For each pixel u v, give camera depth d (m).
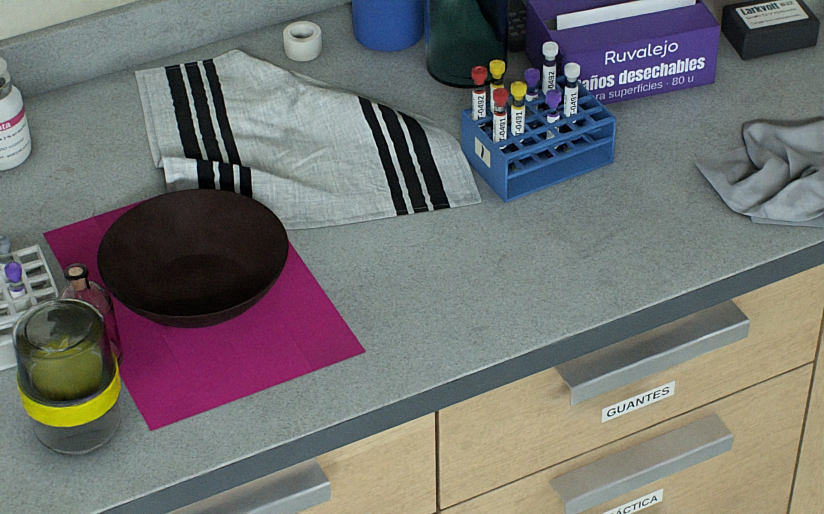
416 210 1.840
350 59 2.033
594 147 1.865
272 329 1.719
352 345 1.702
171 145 1.924
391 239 1.811
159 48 2.034
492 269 1.777
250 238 1.782
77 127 1.951
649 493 1.972
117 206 1.855
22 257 1.800
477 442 1.780
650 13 1.959
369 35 2.036
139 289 1.753
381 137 1.910
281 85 1.978
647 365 1.772
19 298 1.672
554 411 1.807
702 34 1.941
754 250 1.791
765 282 1.797
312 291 1.757
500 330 1.715
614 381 1.764
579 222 1.825
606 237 1.808
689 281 1.760
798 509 2.137
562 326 1.717
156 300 1.748
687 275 1.766
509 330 1.714
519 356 1.693
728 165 1.876
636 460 1.891
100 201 1.861
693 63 1.964
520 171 1.833
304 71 2.018
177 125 1.949
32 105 1.981
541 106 1.914
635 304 1.737
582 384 1.745
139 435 1.624
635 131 1.931
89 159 1.911
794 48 2.029
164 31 2.023
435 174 1.882
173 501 1.595
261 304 1.744
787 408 1.996
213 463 1.599
